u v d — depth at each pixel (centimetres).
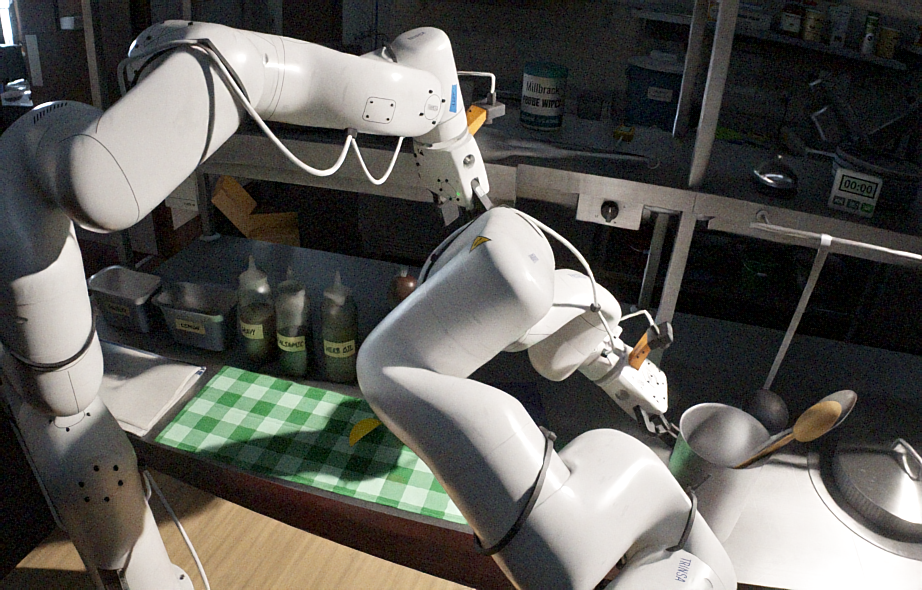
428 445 43.3
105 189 39.1
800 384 119.5
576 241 300.3
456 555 92.3
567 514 41.2
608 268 309.5
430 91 64.0
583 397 112.6
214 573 73.5
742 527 86.2
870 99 298.7
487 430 42.3
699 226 358.2
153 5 279.7
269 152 102.2
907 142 303.0
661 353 107.2
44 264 43.1
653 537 47.4
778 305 292.7
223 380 108.7
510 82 333.1
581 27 321.8
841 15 262.3
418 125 65.2
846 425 108.1
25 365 45.1
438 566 94.7
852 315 285.0
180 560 74.5
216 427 97.8
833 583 76.5
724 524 80.0
